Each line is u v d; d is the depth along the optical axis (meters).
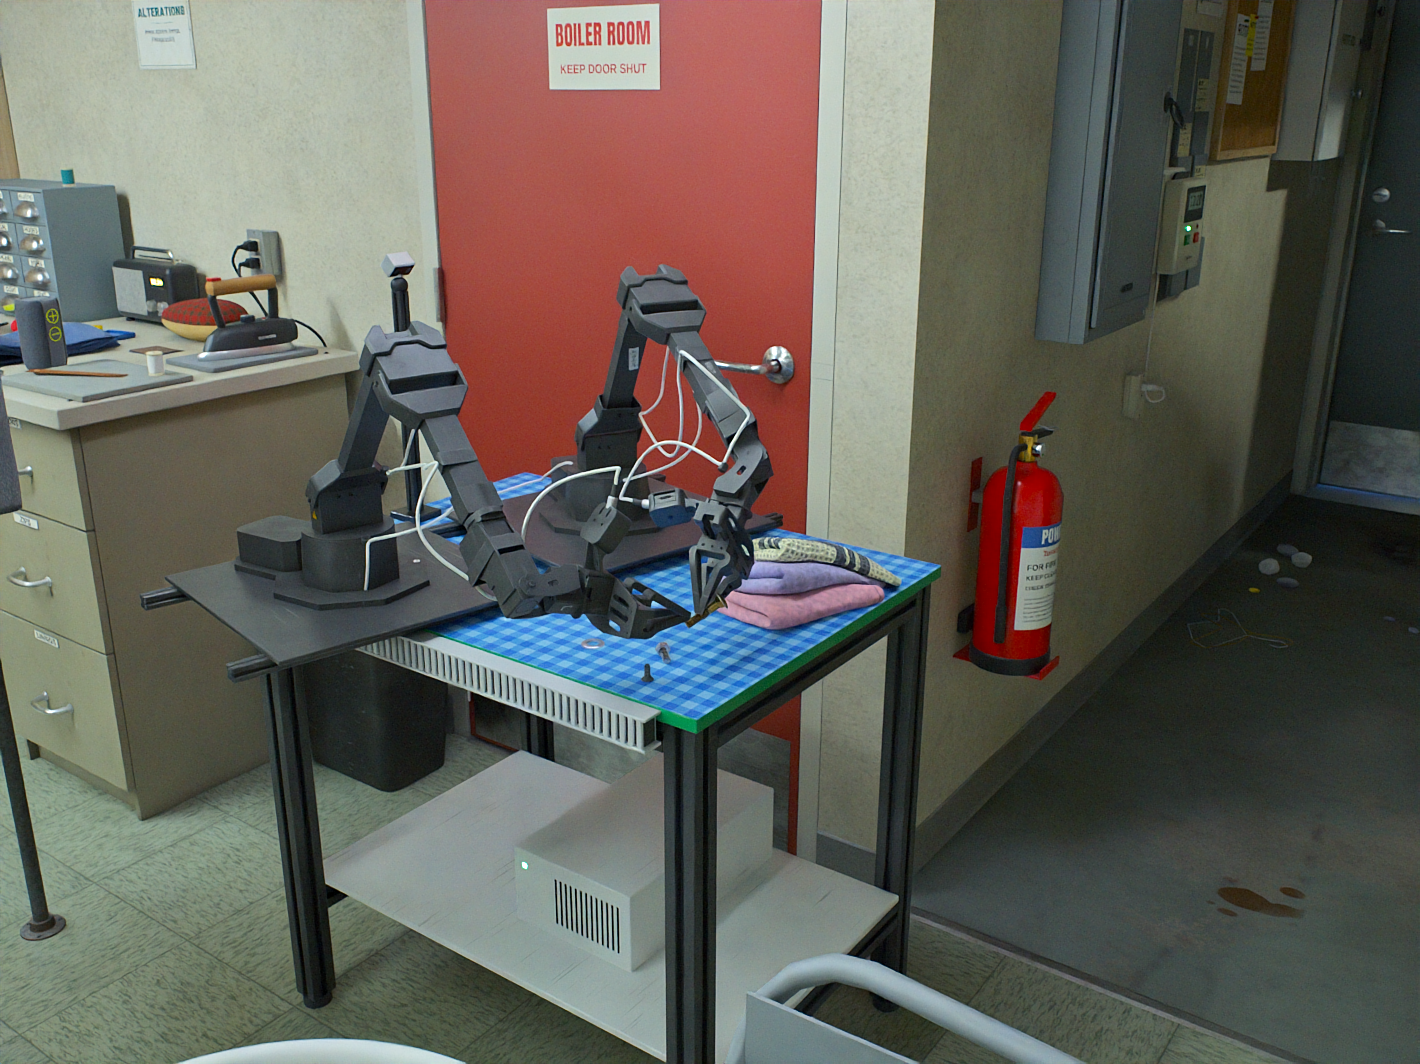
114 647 2.573
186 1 2.949
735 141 2.204
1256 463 4.408
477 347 2.700
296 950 2.125
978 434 2.387
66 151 3.404
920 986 0.960
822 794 2.466
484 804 2.322
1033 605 2.359
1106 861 2.575
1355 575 4.129
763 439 2.333
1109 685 3.348
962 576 2.456
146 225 3.279
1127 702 3.254
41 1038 2.080
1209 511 3.985
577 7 2.324
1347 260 4.760
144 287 3.168
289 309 3.029
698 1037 1.610
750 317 2.280
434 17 2.530
